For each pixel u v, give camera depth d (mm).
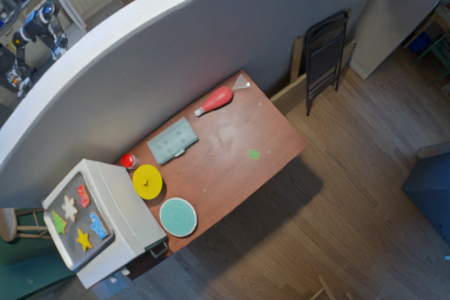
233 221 1369
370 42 1734
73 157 433
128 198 540
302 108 1846
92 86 375
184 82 706
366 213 1554
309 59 1313
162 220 603
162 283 1004
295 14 902
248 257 1269
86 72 329
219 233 1309
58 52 553
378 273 1325
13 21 657
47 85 266
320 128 1800
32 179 266
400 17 1345
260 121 867
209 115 836
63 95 299
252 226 1379
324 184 1607
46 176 330
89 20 1803
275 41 988
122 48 389
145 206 614
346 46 1718
